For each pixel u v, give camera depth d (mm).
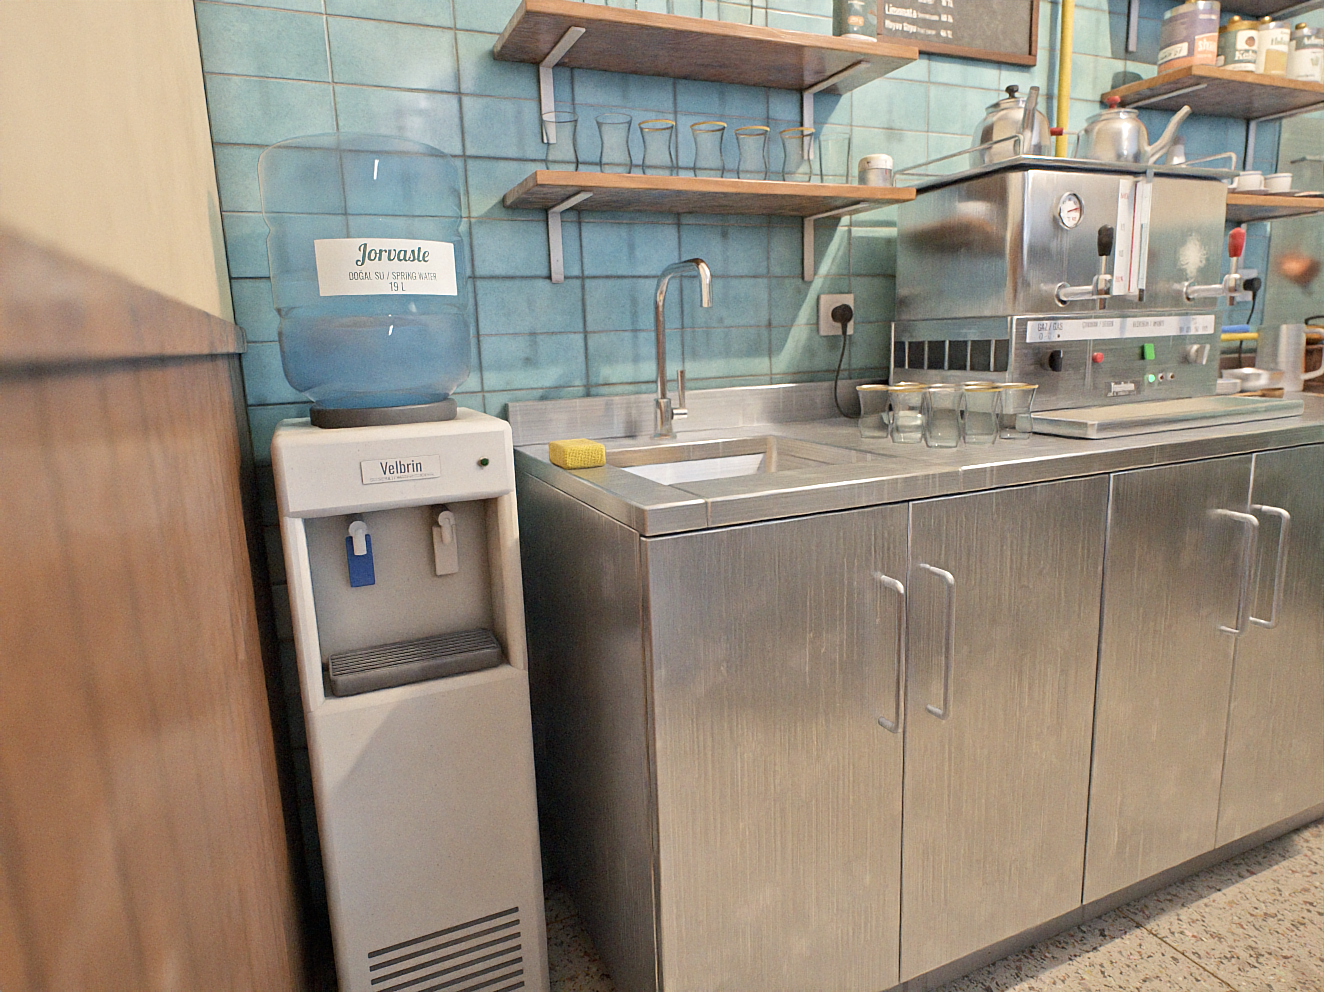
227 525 851
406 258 1074
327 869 1136
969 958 1386
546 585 1357
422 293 1094
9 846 222
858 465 1137
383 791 1146
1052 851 1303
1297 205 1954
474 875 1222
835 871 1122
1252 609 1422
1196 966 1389
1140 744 1353
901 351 1711
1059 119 1857
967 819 1212
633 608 983
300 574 1062
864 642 1080
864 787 1120
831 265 1717
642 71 1470
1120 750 1334
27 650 252
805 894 1106
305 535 1101
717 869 1040
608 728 1126
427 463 1100
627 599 999
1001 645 1185
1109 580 1259
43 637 268
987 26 1772
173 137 775
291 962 995
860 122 1693
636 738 1024
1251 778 1502
